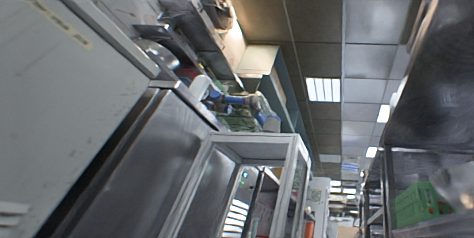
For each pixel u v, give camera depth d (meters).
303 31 2.405
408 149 1.170
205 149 0.905
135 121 0.698
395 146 1.121
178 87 0.788
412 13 2.149
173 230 0.741
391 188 0.950
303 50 2.644
